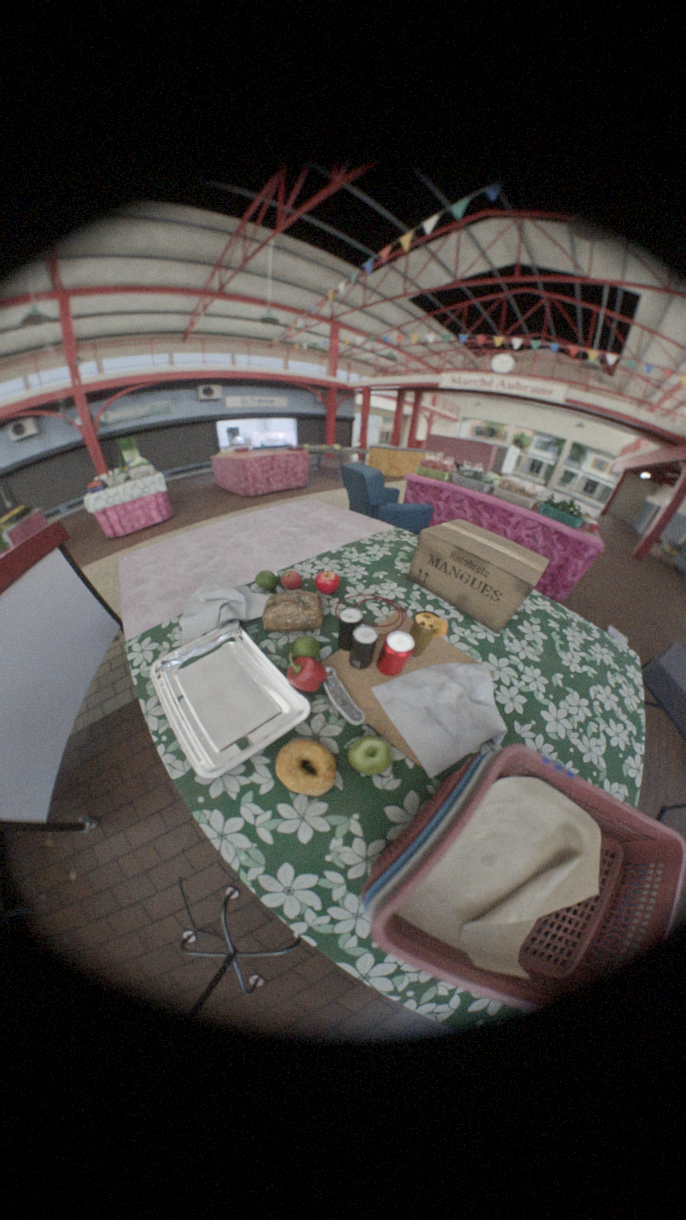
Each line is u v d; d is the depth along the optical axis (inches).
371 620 26.47
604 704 16.84
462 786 9.27
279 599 23.72
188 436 248.99
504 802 9.37
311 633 24.58
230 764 13.03
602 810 5.78
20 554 18.47
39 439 111.43
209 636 22.10
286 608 22.92
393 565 35.82
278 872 8.09
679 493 89.32
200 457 282.38
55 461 142.65
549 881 4.37
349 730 16.83
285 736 16.10
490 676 19.28
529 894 4.16
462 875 6.22
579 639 24.72
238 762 13.24
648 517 286.39
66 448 140.32
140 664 19.47
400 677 20.49
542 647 23.74
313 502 59.79
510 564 22.27
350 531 45.18
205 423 251.68
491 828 8.21
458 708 17.51
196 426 246.15
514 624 26.77
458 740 15.84
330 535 43.33
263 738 15.48
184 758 13.49
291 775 12.48
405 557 38.00
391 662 18.50
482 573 23.50
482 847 7.38
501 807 9.15
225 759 14.04
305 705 17.30
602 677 19.63
